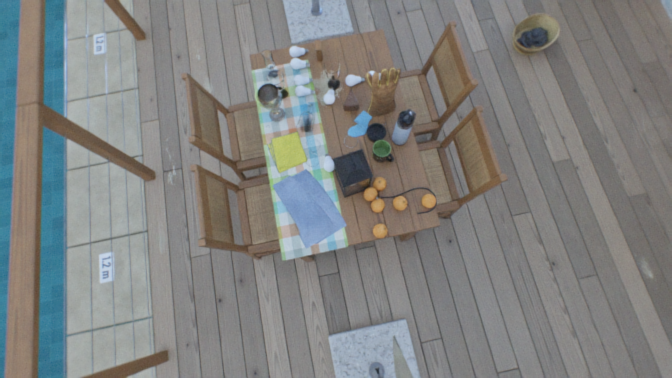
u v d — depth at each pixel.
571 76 2.794
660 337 2.273
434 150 2.167
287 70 1.989
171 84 2.839
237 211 2.547
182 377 2.260
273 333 2.321
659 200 2.514
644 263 2.399
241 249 1.957
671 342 2.264
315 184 1.803
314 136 1.877
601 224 2.476
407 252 2.447
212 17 3.008
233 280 2.417
